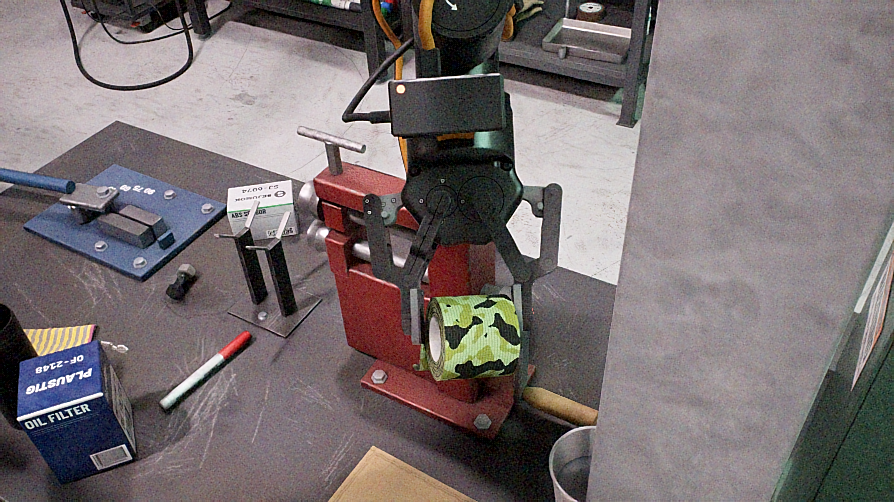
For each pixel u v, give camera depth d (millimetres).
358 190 779
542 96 3134
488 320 494
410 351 899
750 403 155
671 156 130
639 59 2749
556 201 513
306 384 939
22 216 1221
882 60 104
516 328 497
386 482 832
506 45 3074
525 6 3170
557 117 3009
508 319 498
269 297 1051
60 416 786
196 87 3322
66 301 1069
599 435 187
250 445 876
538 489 818
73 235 1159
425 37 449
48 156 2965
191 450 875
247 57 3511
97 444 829
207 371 947
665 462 180
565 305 1019
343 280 881
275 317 1022
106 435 825
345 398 920
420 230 516
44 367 817
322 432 885
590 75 2894
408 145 525
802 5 105
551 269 509
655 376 164
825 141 115
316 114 3109
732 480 172
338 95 3216
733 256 136
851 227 121
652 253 144
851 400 479
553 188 513
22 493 844
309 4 3372
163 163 1315
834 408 552
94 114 3188
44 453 809
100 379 802
